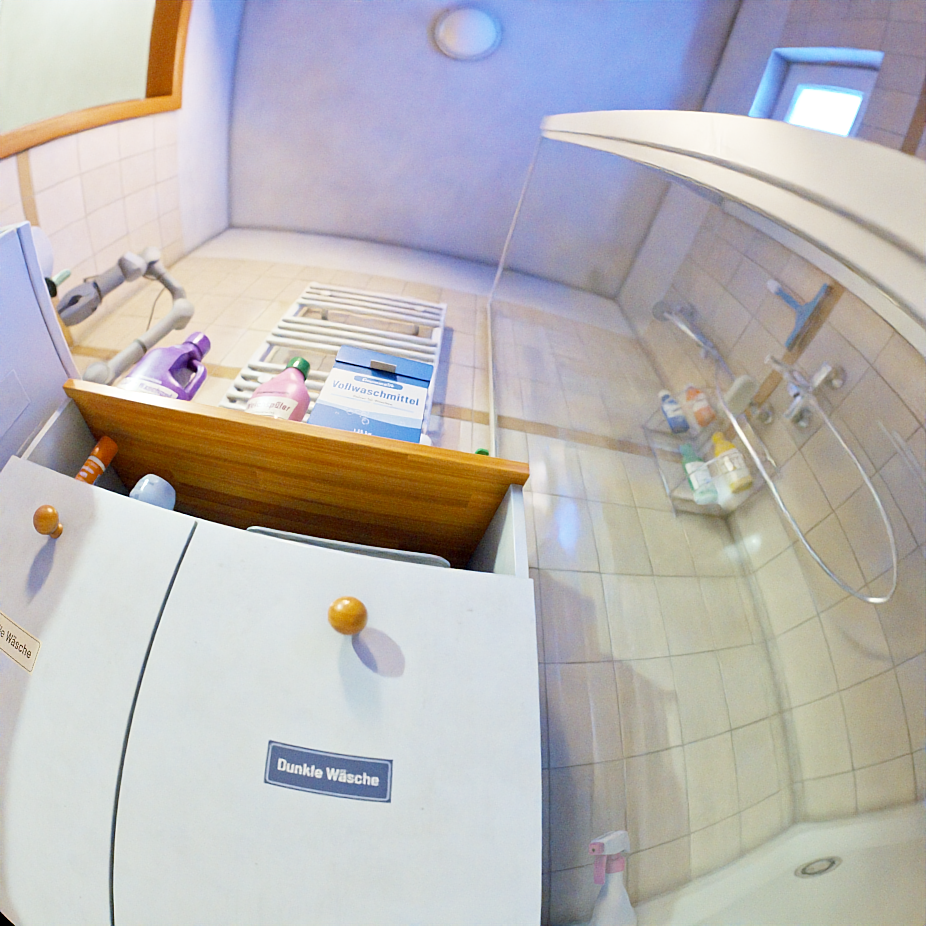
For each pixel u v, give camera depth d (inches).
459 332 52.58
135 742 6.94
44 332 13.28
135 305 41.43
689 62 39.80
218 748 8.08
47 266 19.29
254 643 10.96
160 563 11.55
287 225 67.58
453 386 43.93
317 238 68.06
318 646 11.61
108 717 7.02
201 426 17.24
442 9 37.41
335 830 7.40
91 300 25.18
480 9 36.96
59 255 25.75
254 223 66.36
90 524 11.22
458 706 11.33
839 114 21.84
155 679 8.74
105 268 35.20
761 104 32.87
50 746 4.99
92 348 33.82
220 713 8.91
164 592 10.90
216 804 6.72
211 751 7.92
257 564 12.95
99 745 6.17
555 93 48.94
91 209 28.13
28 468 11.19
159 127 32.88
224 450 18.58
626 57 41.79
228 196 60.98
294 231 68.72
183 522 13.00
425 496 20.86
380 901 5.87
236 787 7.40
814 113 25.86
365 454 18.45
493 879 7.02
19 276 10.02
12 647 6.32
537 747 10.71
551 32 40.07
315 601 12.69
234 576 12.33
